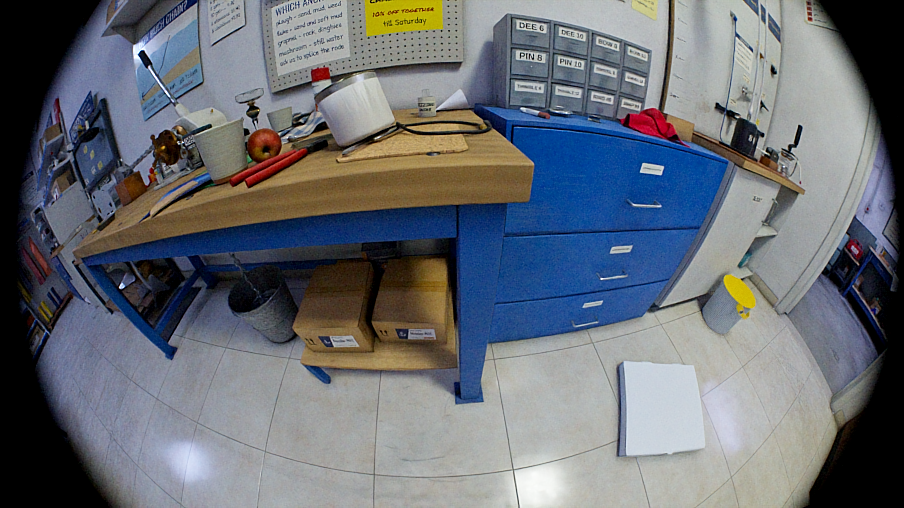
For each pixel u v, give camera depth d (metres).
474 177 0.243
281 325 0.863
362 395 0.776
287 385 0.764
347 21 0.539
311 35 0.545
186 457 0.341
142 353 0.628
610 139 0.457
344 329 0.635
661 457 0.467
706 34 0.455
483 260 0.343
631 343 0.898
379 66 0.668
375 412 0.725
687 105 0.723
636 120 0.527
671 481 0.373
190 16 0.288
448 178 0.242
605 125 0.507
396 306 0.732
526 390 0.793
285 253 1.173
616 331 0.961
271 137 0.284
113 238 0.203
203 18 0.335
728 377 0.614
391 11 0.540
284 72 0.611
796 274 0.628
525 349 0.938
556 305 0.829
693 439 0.444
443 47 0.646
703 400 0.583
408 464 0.579
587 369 0.833
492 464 0.579
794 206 0.627
